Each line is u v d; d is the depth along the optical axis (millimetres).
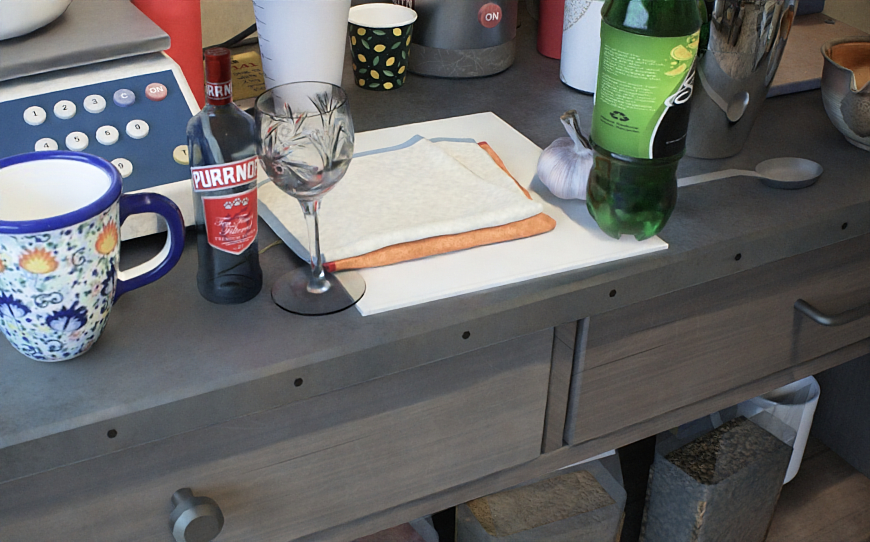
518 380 784
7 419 624
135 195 655
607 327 799
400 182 834
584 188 811
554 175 816
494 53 1038
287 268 760
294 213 802
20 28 804
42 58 793
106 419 631
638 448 1337
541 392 800
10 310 633
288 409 706
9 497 646
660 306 814
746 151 921
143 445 671
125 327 701
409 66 1054
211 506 677
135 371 663
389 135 932
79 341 659
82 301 638
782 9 823
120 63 835
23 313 632
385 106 991
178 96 815
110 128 782
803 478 1285
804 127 966
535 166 884
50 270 616
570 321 759
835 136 952
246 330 699
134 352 679
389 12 1031
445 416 769
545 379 795
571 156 816
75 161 670
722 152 901
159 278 679
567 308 749
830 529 1211
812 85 1038
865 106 885
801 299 885
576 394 820
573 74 1019
